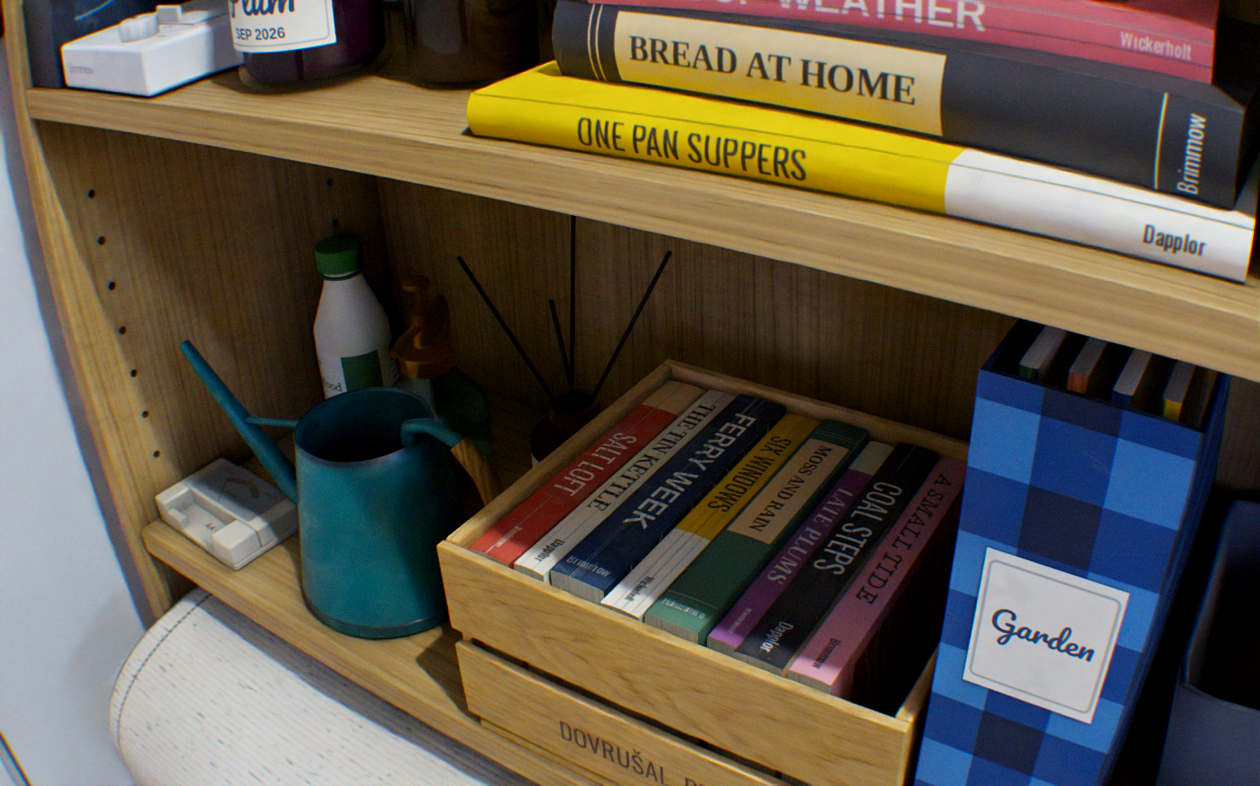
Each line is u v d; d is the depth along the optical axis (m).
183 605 0.733
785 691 0.428
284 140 0.440
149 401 0.710
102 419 0.679
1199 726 0.432
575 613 0.478
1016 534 0.344
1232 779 0.435
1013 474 0.336
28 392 0.710
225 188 0.722
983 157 0.310
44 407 0.725
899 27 0.327
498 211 0.783
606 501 0.547
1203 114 0.267
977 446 0.340
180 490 0.729
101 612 0.807
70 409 0.746
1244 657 0.511
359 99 0.452
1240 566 0.549
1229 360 0.263
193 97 0.485
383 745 0.631
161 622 0.723
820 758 0.435
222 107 0.462
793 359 0.696
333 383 0.791
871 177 0.317
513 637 0.513
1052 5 0.299
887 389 0.666
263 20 0.447
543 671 0.536
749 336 0.708
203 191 0.706
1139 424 0.303
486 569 0.500
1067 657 0.352
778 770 0.453
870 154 0.317
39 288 0.699
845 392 0.685
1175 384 0.318
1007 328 0.602
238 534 0.685
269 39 0.451
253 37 0.453
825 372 0.687
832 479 0.558
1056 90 0.290
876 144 0.321
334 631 0.635
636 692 0.481
